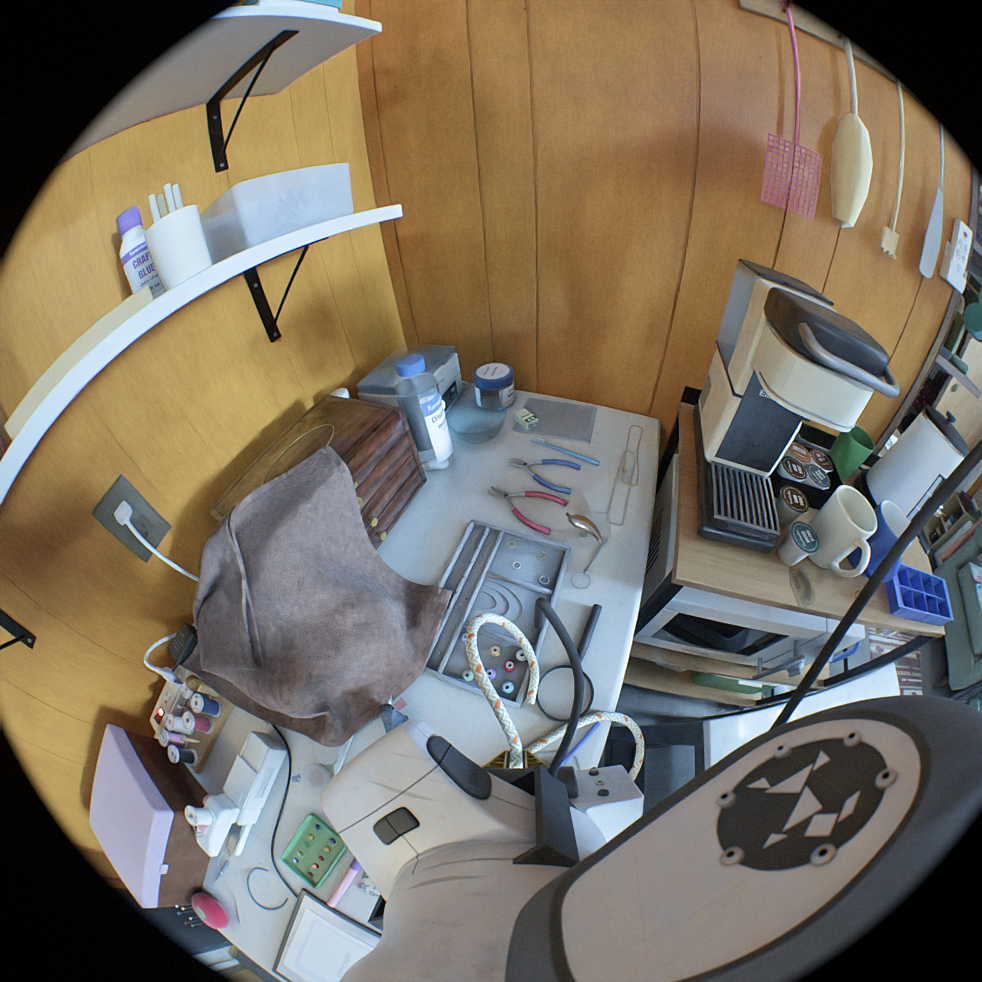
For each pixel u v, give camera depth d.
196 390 0.304
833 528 0.288
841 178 0.144
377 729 0.295
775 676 0.523
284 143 0.226
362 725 0.278
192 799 0.151
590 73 0.199
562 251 0.462
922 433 0.240
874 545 0.272
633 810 0.113
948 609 0.195
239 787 0.190
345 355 0.564
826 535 0.301
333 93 0.218
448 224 0.475
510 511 0.491
